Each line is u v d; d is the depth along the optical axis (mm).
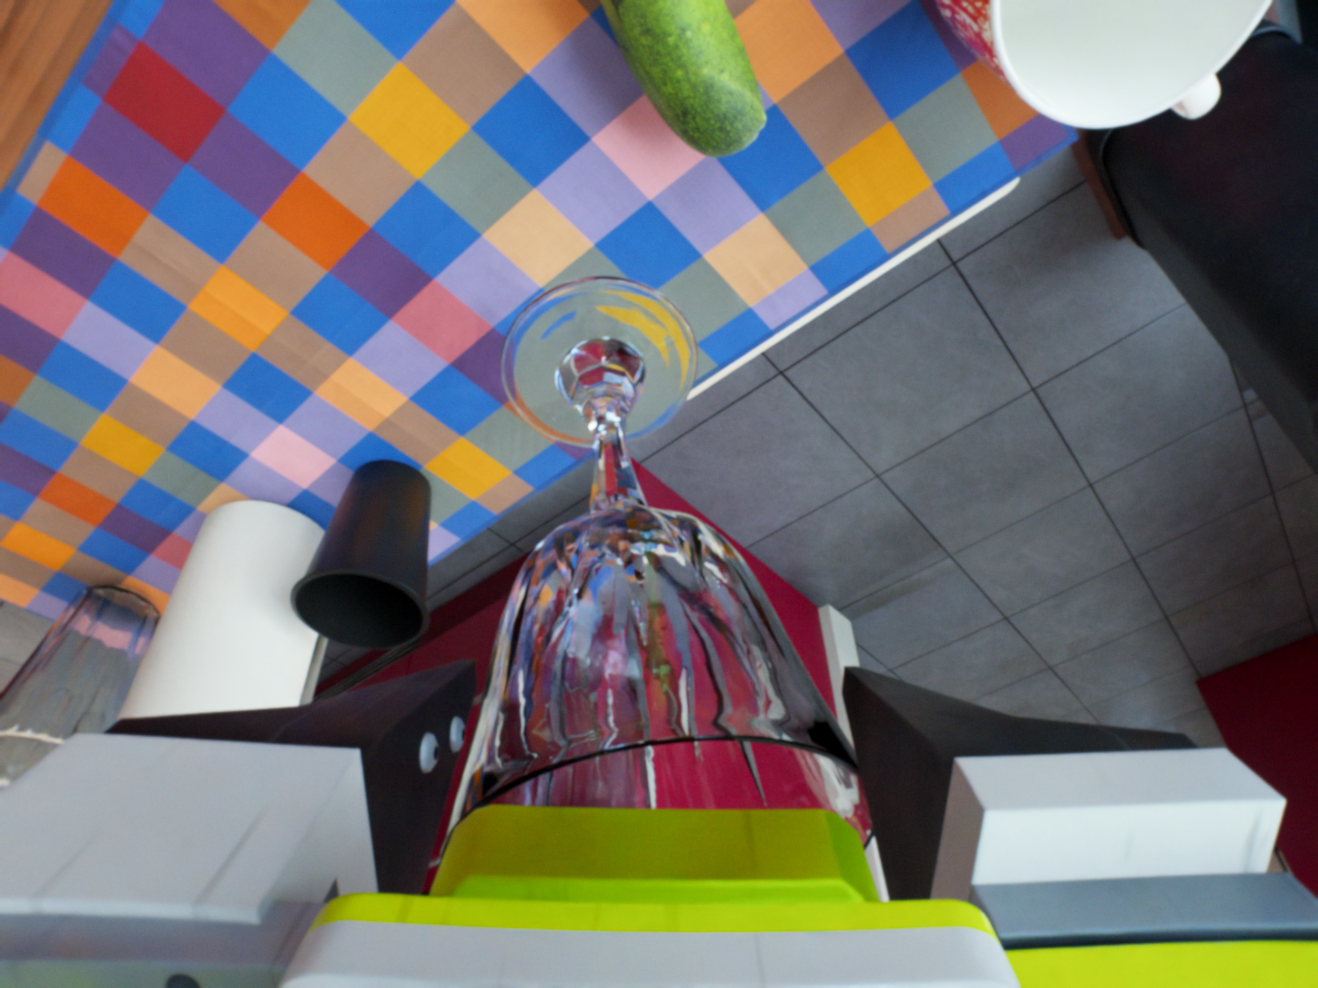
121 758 90
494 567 1733
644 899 59
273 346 389
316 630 414
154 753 92
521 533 1657
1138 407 1474
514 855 61
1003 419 1485
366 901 58
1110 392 1445
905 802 115
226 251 350
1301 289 724
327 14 283
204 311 372
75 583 517
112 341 381
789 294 383
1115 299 1296
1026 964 78
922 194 347
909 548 1747
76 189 324
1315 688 2053
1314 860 1872
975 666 2125
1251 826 87
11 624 1828
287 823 81
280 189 331
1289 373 727
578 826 65
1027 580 1855
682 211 350
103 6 276
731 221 354
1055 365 1395
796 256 368
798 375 1394
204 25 282
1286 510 1719
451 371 407
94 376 395
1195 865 89
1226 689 2202
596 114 317
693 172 337
